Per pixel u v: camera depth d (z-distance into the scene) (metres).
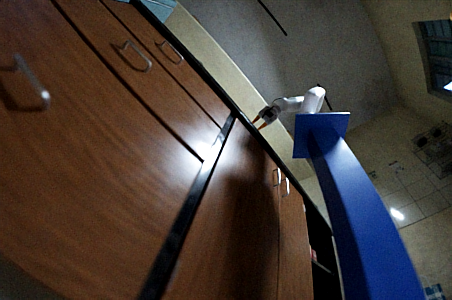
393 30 1.171
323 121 0.524
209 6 1.894
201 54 1.735
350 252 0.207
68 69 0.199
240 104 2.015
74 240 0.124
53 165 0.141
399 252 0.151
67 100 0.185
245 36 2.073
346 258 0.215
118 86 0.281
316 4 1.572
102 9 0.323
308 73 2.171
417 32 0.880
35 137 0.131
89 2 0.288
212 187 0.361
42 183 0.122
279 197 0.626
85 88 0.218
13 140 0.106
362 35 1.611
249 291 0.269
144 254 0.180
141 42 0.411
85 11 0.268
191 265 0.221
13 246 0.069
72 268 0.106
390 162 1.529
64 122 0.172
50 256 0.095
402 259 0.140
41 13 0.164
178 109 0.404
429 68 1.009
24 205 0.096
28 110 0.130
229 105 0.674
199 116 0.465
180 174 0.309
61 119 0.169
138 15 0.467
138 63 0.359
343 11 1.514
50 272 0.086
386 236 0.182
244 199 0.433
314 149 0.496
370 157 1.827
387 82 1.843
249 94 1.910
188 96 0.471
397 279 0.122
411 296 0.093
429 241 0.697
